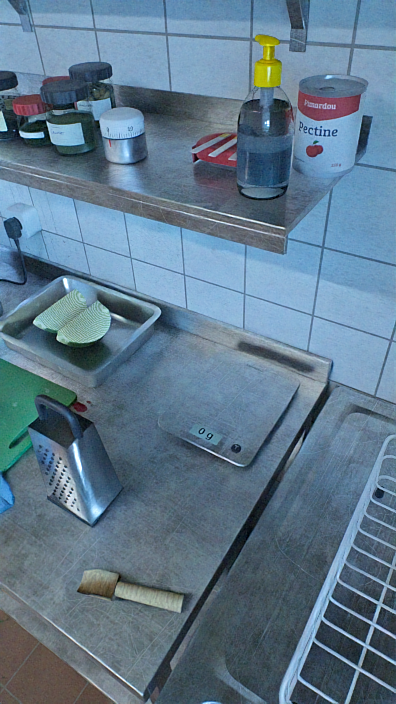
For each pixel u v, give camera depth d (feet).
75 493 2.464
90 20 2.691
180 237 3.293
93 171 2.197
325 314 3.013
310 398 3.206
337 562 1.999
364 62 2.096
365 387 3.190
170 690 2.021
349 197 2.487
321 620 2.217
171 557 2.454
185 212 1.933
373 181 2.374
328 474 2.785
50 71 3.055
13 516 2.665
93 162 2.279
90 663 4.131
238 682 2.053
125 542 2.524
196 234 3.199
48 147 2.461
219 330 3.560
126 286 3.938
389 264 2.586
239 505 2.651
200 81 2.553
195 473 2.816
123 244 3.653
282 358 3.376
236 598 2.285
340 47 2.111
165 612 2.261
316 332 3.139
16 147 2.484
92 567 2.434
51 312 3.667
